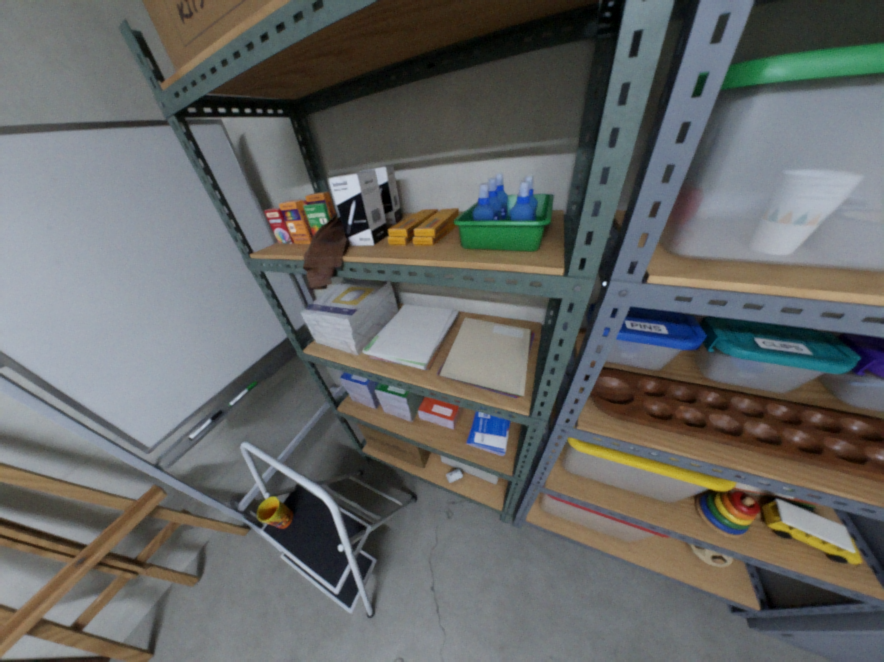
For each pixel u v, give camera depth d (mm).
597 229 312
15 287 500
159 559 1046
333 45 422
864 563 514
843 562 515
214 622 982
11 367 509
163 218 721
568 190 616
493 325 867
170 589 1083
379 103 668
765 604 733
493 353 760
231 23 368
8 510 657
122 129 603
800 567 534
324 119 756
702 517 643
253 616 990
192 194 775
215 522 1111
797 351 468
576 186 603
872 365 426
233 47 348
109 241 626
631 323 610
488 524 1177
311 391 1783
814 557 541
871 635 512
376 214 562
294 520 895
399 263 483
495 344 791
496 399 639
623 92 457
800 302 259
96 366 641
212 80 396
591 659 795
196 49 415
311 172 898
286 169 934
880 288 236
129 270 673
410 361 738
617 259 323
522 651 836
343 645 901
